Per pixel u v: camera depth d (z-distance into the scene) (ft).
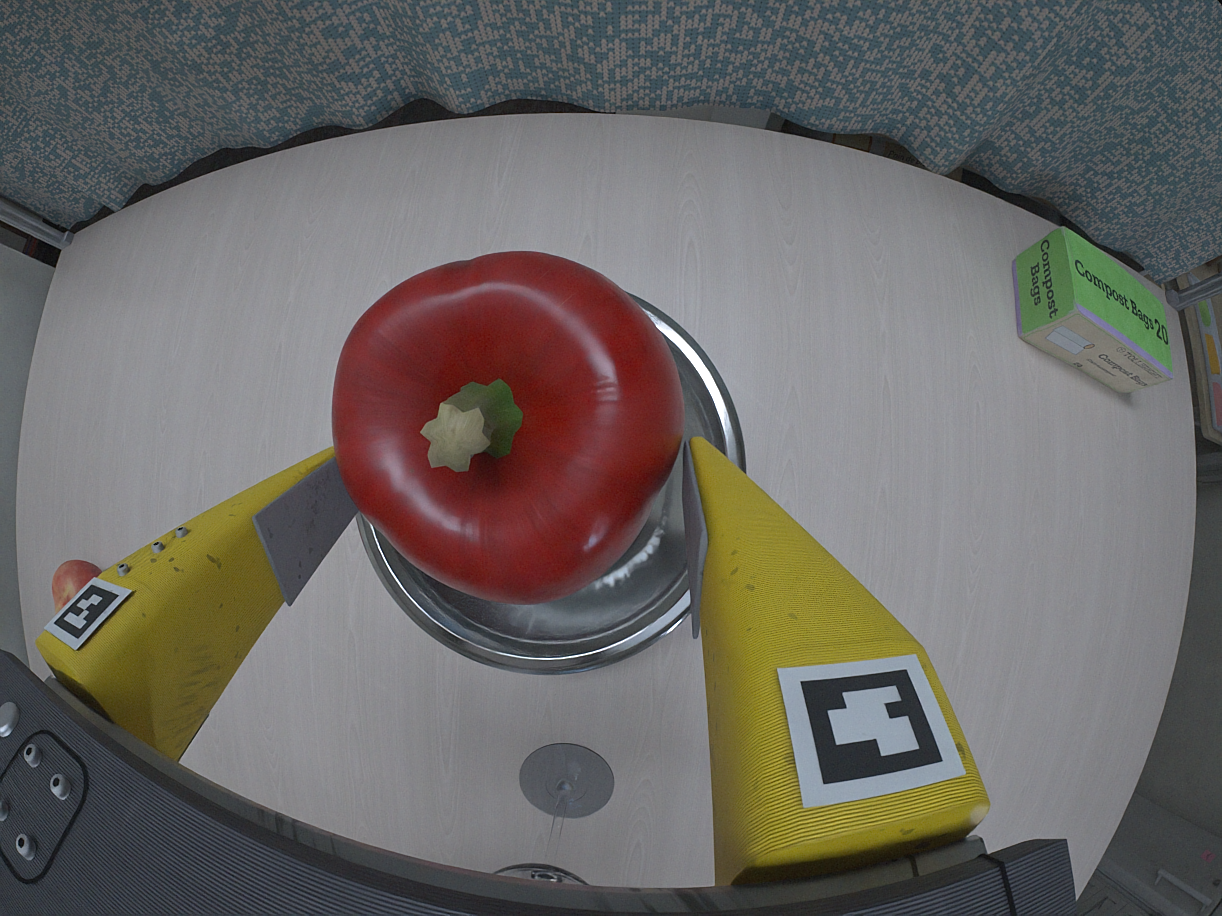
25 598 1.217
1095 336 0.845
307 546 0.334
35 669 1.193
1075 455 1.040
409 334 0.316
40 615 1.202
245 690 1.123
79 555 1.196
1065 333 0.918
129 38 0.535
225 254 1.223
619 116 1.177
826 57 0.860
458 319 0.315
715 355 1.118
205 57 0.748
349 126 1.218
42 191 0.950
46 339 1.295
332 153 1.224
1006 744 0.991
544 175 1.173
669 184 1.154
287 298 1.192
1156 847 1.457
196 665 0.211
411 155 1.203
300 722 1.109
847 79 0.909
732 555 0.223
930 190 1.119
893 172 1.128
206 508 1.165
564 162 1.173
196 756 1.118
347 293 1.180
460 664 1.099
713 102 1.153
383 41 0.942
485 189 1.179
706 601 0.240
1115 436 1.030
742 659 0.167
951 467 1.067
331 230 1.199
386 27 0.890
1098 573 1.006
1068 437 1.046
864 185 1.129
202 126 1.105
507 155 1.184
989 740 0.999
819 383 1.101
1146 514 0.998
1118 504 1.014
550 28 0.898
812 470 1.088
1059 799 0.941
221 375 1.190
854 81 0.910
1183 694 2.642
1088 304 0.798
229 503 0.287
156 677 0.178
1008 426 1.063
